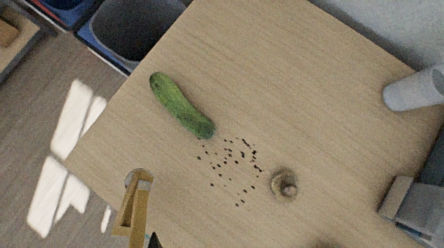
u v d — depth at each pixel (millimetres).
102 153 360
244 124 370
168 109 340
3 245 1151
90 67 1336
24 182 1212
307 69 387
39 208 1188
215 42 395
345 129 369
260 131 368
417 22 340
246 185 353
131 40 901
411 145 365
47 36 1373
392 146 364
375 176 356
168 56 390
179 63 388
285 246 336
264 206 347
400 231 340
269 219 344
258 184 353
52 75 1326
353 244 337
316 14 407
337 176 355
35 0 855
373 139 366
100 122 369
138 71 385
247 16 405
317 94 379
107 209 1192
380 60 392
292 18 405
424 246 320
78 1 912
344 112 374
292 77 385
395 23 367
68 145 1252
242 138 365
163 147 362
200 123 330
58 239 1161
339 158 361
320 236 339
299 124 370
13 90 1309
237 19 404
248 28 400
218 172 356
